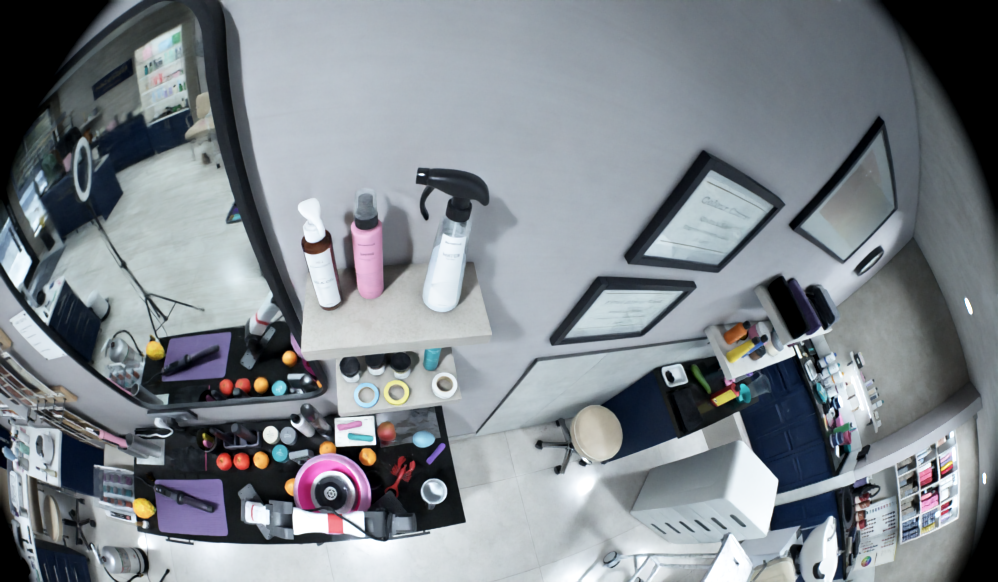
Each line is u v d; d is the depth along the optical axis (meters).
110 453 0.720
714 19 0.184
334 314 0.447
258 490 0.854
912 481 0.834
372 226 0.360
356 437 1.032
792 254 0.791
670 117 0.343
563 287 0.708
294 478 0.918
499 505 1.806
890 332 1.306
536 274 0.642
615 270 0.690
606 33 0.229
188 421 0.841
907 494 0.827
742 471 1.312
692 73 0.271
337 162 0.322
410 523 0.757
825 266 0.961
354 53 0.208
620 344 1.136
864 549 1.153
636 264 0.641
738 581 0.979
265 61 0.173
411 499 1.005
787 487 2.037
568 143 0.376
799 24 0.129
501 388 1.251
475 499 1.790
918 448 0.741
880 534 1.057
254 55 0.160
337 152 0.309
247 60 0.161
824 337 2.071
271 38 0.153
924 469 0.697
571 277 0.679
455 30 0.214
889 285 1.262
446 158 0.364
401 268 0.517
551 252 0.588
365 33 0.192
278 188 0.319
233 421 0.939
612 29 0.224
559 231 0.540
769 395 2.327
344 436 1.041
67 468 0.457
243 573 1.165
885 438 1.294
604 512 1.929
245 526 0.776
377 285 0.454
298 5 0.134
